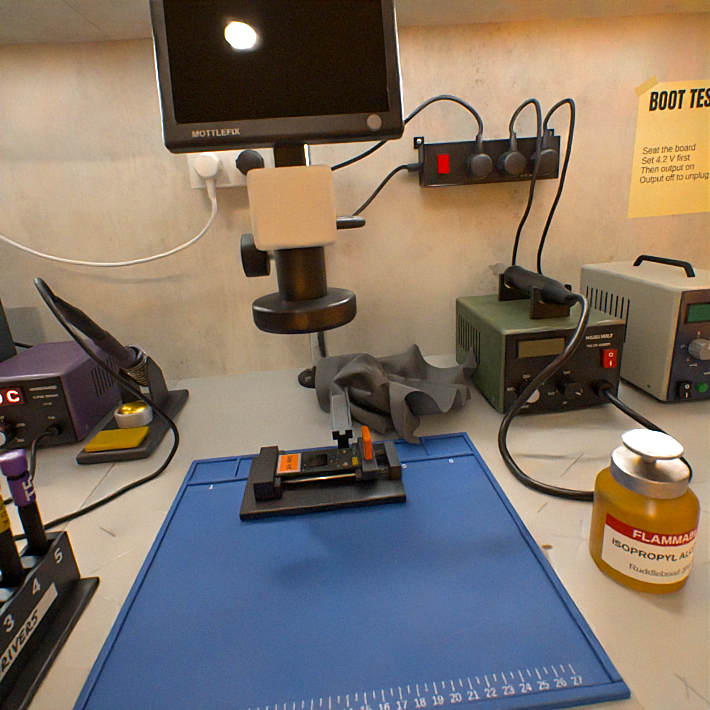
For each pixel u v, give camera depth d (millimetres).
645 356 555
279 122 321
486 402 582
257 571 334
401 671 257
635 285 561
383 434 521
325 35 320
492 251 721
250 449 509
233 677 260
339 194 675
